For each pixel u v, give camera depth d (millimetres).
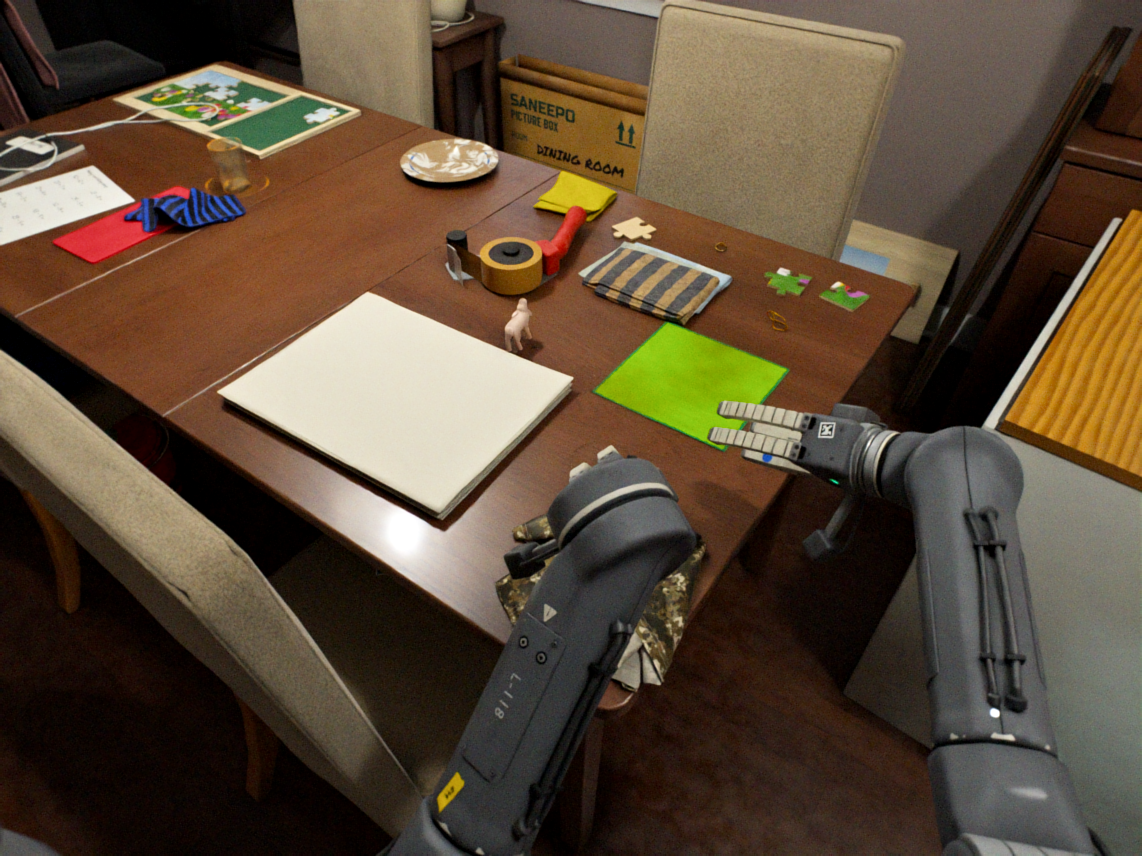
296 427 1023
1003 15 1901
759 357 1162
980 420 2030
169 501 542
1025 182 1683
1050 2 1834
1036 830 471
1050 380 1090
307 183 1574
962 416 2054
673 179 1600
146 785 1447
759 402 1087
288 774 1462
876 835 1387
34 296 1274
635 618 523
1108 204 1588
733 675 1612
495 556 893
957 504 616
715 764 1478
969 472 630
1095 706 1189
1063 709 1233
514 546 903
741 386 1112
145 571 523
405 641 1145
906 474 658
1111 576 1054
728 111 1467
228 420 1059
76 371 1499
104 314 1240
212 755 1488
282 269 1339
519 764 507
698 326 1220
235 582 523
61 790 1440
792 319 1235
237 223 1454
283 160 1650
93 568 1805
